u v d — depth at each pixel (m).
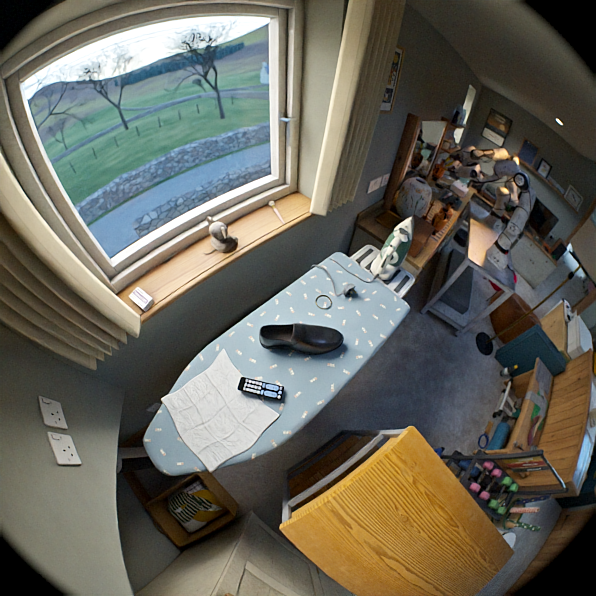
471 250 1.279
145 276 0.764
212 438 0.600
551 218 1.527
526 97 0.674
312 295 0.911
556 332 1.184
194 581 0.291
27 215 0.204
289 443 1.318
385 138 0.973
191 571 0.383
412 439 0.527
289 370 0.741
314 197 0.894
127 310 0.579
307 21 0.392
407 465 0.483
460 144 2.209
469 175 1.105
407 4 0.289
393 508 0.408
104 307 0.462
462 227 2.718
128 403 0.910
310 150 0.849
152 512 0.785
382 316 0.861
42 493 0.116
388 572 0.260
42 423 0.255
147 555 0.469
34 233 0.227
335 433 1.355
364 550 0.331
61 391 0.404
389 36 0.345
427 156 1.390
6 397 0.179
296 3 0.316
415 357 1.659
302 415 0.657
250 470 1.200
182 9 0.212
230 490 1.107
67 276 0.329
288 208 0.991
